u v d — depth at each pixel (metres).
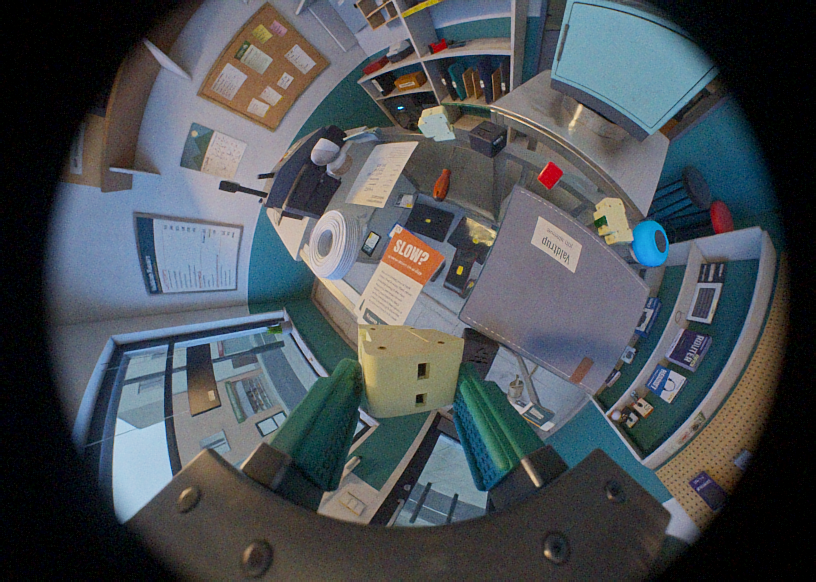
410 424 1.033
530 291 0.188
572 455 0.353
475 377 0.068
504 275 0.203
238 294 0.873
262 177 0.270
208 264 0.487
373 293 0.323
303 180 0.265
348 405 0.056
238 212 0.584
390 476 0.515
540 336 0.181
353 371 0.072
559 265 0.165
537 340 0.183
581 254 0.144
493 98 0.457
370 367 0.062
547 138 0.155
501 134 0.157
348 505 0.236
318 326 1.560
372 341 0.085
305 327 1.413
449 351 0.075
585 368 0.137
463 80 0.407
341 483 0.352
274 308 1.289
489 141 0.169
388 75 0.492
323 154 0.260
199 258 0.394
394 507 0.307
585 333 0.143
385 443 0.768
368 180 0.330
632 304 0.090
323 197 0.354
